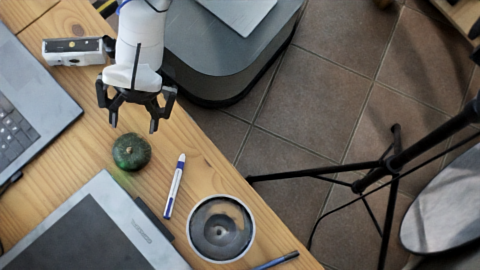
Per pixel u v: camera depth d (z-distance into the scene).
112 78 0.948
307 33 2.081
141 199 1.121
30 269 1.072
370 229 1.935
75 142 1.190
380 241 1.928
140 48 0.955
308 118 2.009
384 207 1.955
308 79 2.042
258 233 1.172
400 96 2.050
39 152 1.171
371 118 2.024
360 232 1.931
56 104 1.189
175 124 1.212
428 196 1.889
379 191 1.967
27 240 1.085
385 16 2.117
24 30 1.238
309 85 2.037
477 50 0.866
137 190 1.176
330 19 2.100
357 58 2.072
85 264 1.081
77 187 1.169
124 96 1.045
